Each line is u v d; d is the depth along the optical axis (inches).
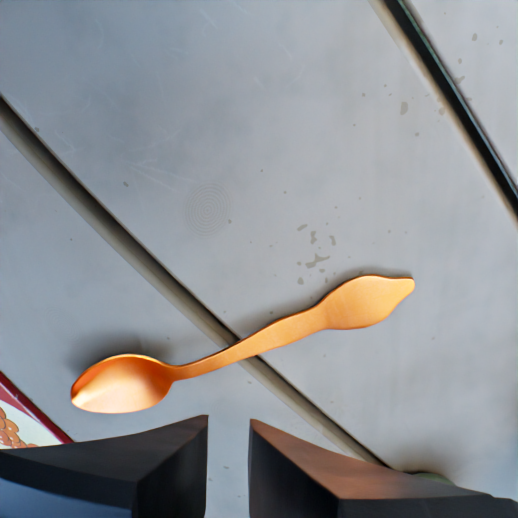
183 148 6.59
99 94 6.20
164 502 3.80
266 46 6.07
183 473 4.41
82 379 7.96
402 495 3.41
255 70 6.19
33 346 8.07
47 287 7.50
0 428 8.87
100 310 7.73
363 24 6.02
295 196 6.99
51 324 7.85
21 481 2.83
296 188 6.93
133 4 5.75
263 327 7.78
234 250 7.33
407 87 6.39
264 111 6.43
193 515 4.87
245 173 6.80
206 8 5.83
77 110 6.27
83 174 6.67
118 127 6.41
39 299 7.61
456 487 3.61
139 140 6.51
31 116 6.26
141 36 5.92
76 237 7.11
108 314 7.77
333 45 6.11
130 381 8.32
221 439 9.24
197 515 5.06
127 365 8.20
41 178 6.67
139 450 3.94
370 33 6.07
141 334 7.98
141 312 7.77
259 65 6.17
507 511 3.27
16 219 6.93
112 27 5.85
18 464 2.96
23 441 9.03
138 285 7.54
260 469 5.14
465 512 3.25
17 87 6.07
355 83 6.33
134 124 6.40
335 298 7.65
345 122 6.55
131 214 6.99
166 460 3.84
